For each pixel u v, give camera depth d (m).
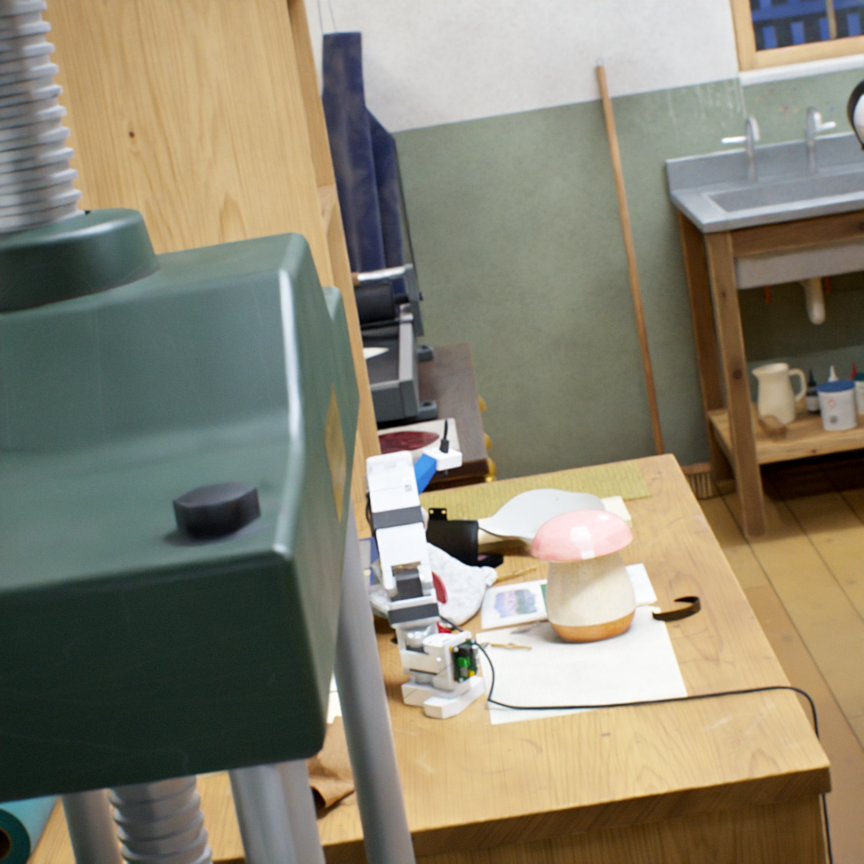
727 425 6.061
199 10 3.091
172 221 3.166
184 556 1.031
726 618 2.430
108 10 3.090
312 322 1.390
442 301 6.244
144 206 3.160
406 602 2.319
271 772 1.084
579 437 6.345
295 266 1.341
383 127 6.117
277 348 1.257
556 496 2.874
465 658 2.256
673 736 2.114
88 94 3.119
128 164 3.145
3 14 1.320
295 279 1.309
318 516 1.201
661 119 6.121
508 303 6.247
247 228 3.169
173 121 3.130
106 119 3.128
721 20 6.054
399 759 2.174
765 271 5.609
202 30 3.098
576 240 6.204
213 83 3.117
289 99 3.124
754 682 2.220
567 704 2.243
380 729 1.817
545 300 6.245
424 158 6.143
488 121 6.119
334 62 5.981
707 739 2.092
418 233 6.195
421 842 2.000
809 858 2.019
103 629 1.029
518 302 6.246
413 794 2.078
